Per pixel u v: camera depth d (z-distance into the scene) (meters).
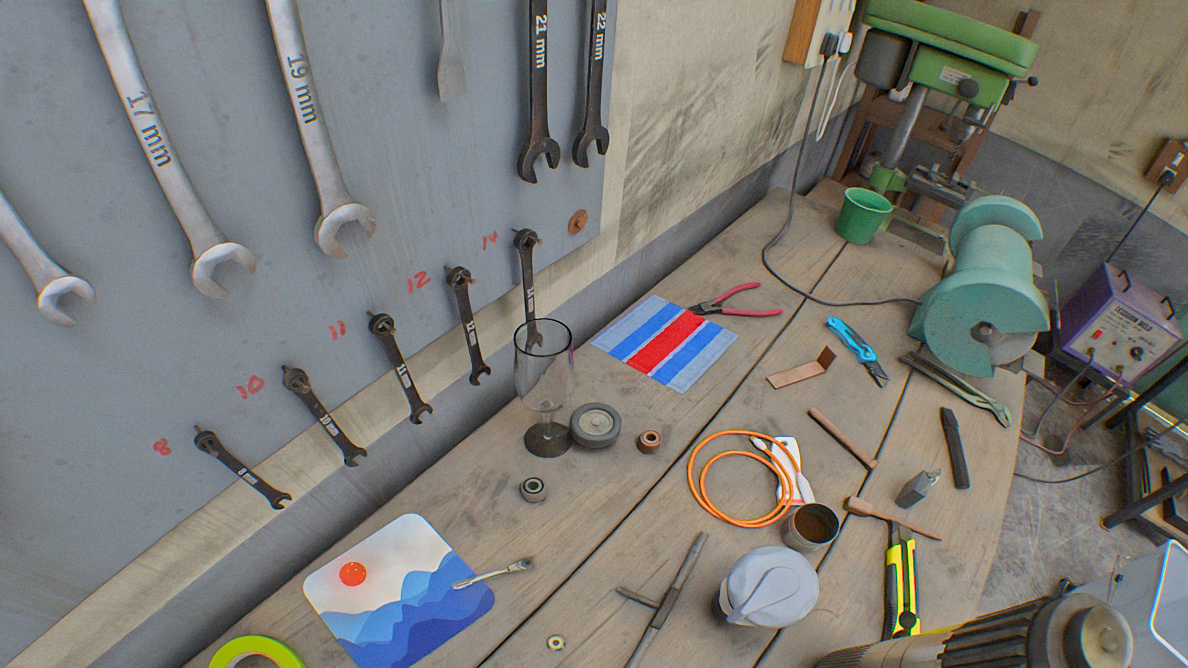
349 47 0.234
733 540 0.522
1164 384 1.319
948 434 0.618
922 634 0.280
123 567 0.265
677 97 0.586
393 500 0.537
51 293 0.157
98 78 0.140
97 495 0.231
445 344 0.508
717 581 0.486
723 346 0.737
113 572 0.257
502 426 0.622
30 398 0.175
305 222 0.282
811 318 0.795
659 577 0.489
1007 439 0.621
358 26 0.229
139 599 0.306
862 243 0.973
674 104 0.591
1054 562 1.201
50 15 0.106
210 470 0.310
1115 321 1.317
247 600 0.438
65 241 0.165
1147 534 1.218
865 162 1.858
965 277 0.564
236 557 0.397
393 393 0.481
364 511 0.547
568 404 0.652
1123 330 1.308
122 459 0.241
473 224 0.412
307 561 0.500
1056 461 1.500
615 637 0.440
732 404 0.662
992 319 0.554
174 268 0.224
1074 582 1.080
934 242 1.268
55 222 0.156
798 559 0.382
